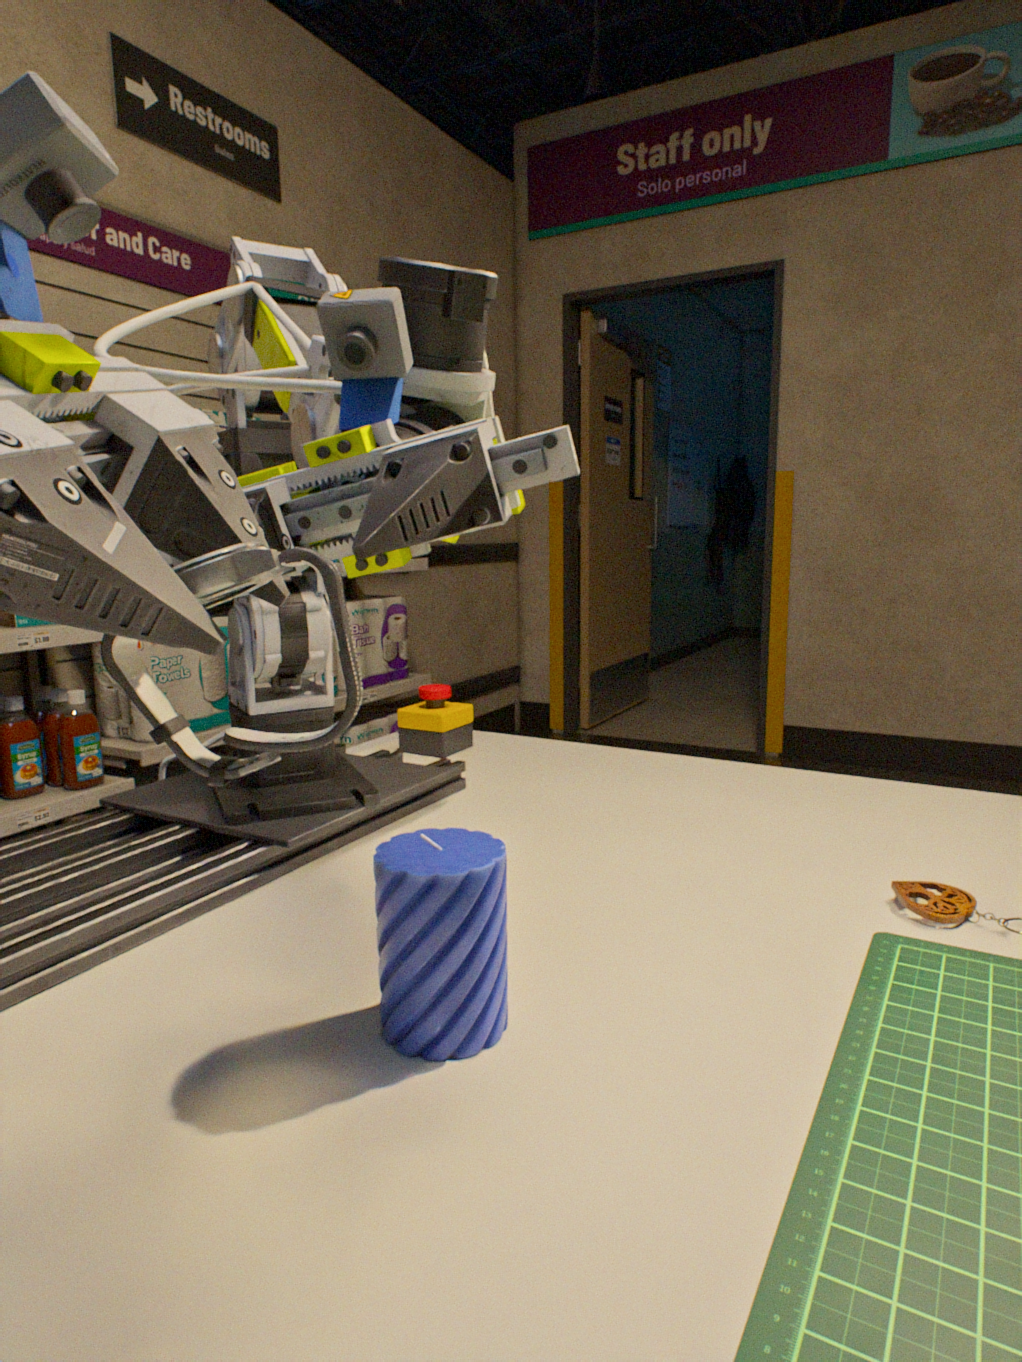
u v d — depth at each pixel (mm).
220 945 559
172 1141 377
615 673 4654
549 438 348
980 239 3168
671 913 597
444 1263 312
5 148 228
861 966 521
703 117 3548
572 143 3827
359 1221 332
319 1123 388
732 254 3590
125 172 2232
